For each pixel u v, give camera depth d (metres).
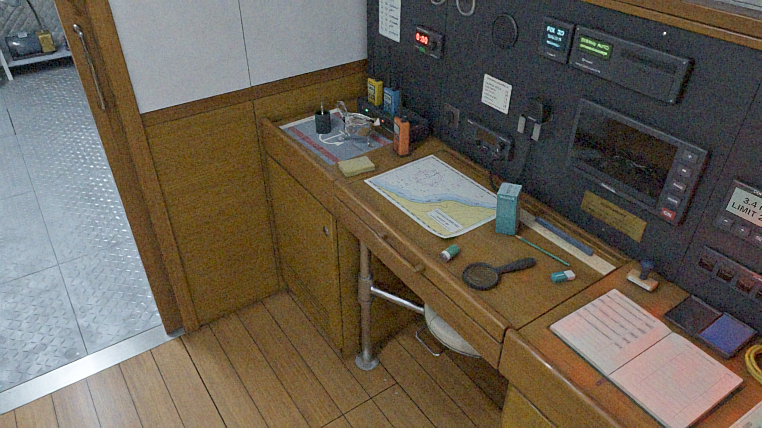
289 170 1.823
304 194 1.783
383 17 1.852
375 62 1.990
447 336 1.522
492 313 1.144
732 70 1.009
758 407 0.998
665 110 1.141
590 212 1.395
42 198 2.947
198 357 2.086
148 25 1.542
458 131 1.729
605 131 1.257
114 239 2.663
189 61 1.658
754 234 1.062
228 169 1.923
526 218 1.461
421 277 1.322
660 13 1.071
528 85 1.426
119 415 1.884
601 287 1.254
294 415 1.885
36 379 2.000
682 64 1.061
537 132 1.400
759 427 0.965
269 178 2.025
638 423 0.973
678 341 1.108
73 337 2.162
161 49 1.594
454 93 1.683
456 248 1.330
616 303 1.195
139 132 1.667
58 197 2.955
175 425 1.853
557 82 1.346
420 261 1.300
